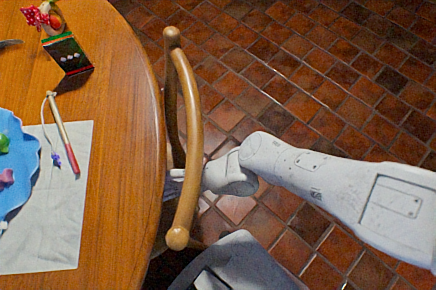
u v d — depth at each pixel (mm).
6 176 480
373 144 1346
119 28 637
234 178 549
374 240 269
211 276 749
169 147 845
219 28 1648
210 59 1558
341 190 325
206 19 1680
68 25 643
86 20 648
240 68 1529
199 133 414
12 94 569
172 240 337
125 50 610
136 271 437
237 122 1399
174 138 778
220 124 1395
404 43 1584
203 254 851
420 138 1348
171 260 1149
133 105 554
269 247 1168
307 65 1538
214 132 1379
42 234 457
